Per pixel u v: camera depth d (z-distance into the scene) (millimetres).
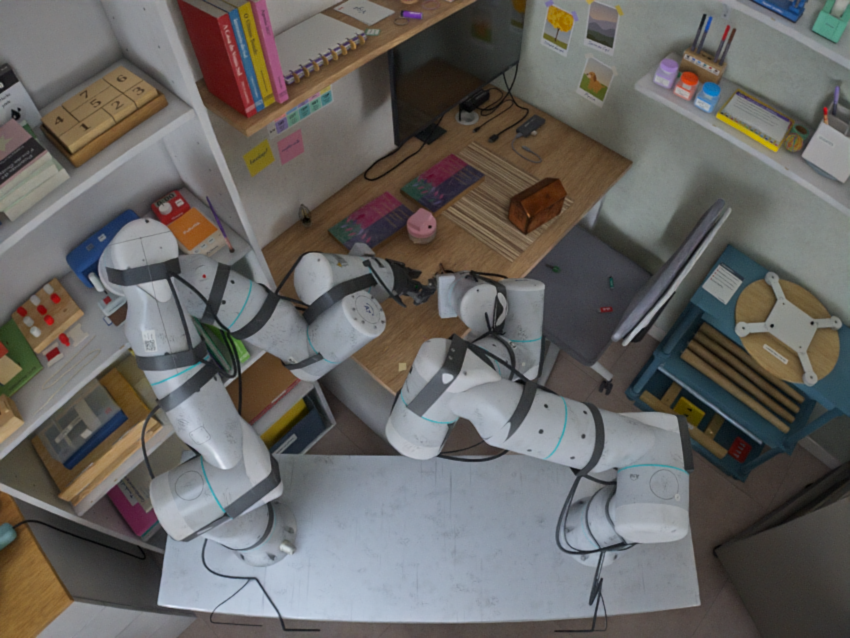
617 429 842
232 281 940
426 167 1691
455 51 1376
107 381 1267
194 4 842
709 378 1706
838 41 901
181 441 1514
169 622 1449
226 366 1294
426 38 1260
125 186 1057
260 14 851
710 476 1888
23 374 926
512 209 1525
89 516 1189
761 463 1718
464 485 1242
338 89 1394
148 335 791
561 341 1690
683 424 876
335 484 1247
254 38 889
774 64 1174
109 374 1277
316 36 1105
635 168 1722
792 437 1532
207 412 827
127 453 1193
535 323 1142
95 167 734
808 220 1372
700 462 1918
